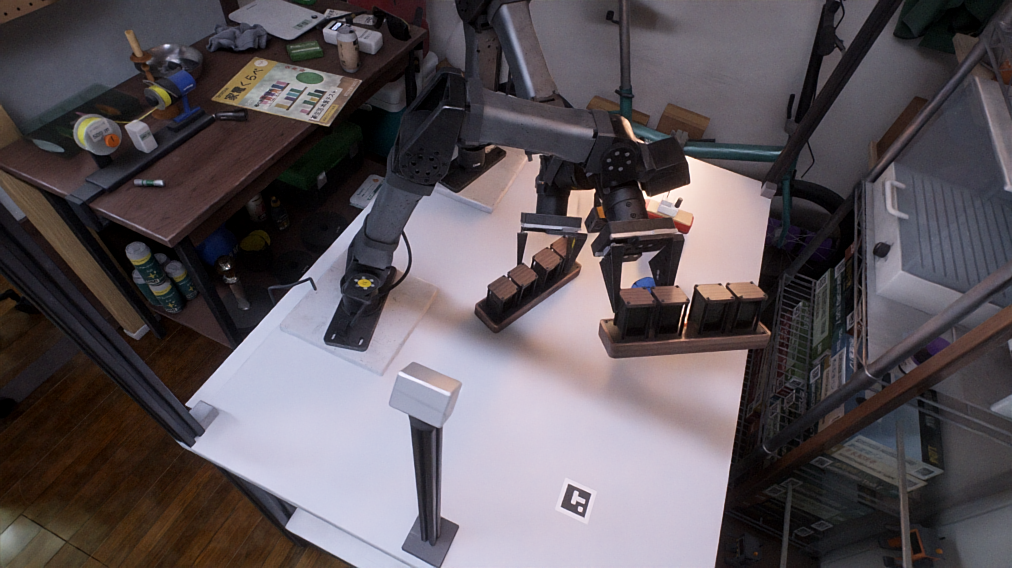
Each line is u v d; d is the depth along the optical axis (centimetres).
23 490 134.1
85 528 130.4
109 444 143.2
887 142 153.8
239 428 79.7
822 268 189.6
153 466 141.0
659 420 88.3
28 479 135.7
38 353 156.9
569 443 84.1
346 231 106.9
